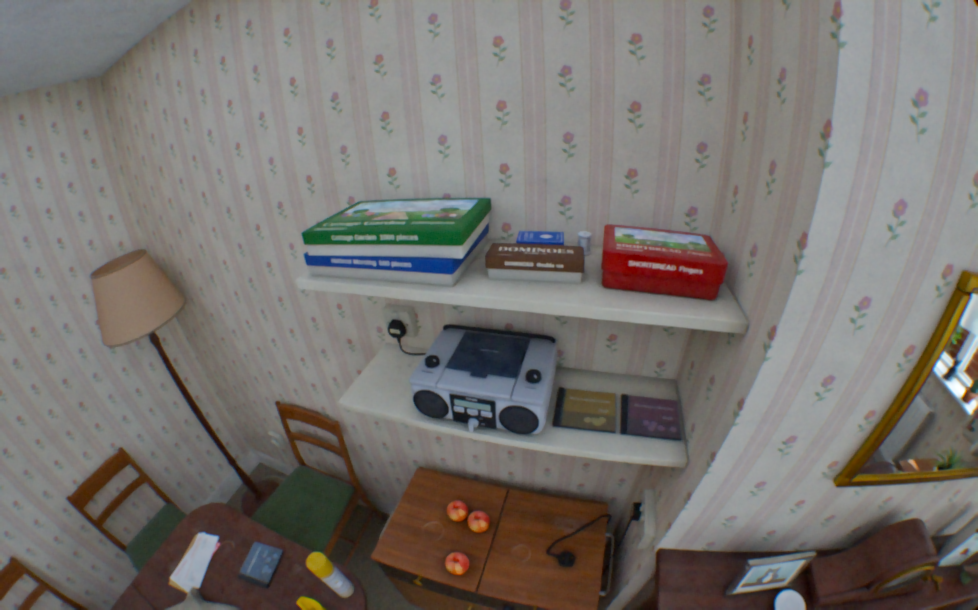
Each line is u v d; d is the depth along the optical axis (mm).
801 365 399
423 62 661
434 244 598
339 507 1400
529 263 609
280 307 1182
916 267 277
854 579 437
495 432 777
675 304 533
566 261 592
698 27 483
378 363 1011
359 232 620
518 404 714
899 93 205
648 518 786
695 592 596
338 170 848
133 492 1222
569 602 840
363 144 794
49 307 884
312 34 675
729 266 577
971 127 171
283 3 644
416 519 1119
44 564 691
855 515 500
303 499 1422
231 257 1139
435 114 715
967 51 135
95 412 1083
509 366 782
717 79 521
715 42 487
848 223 296
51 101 732
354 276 680
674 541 686
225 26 701
